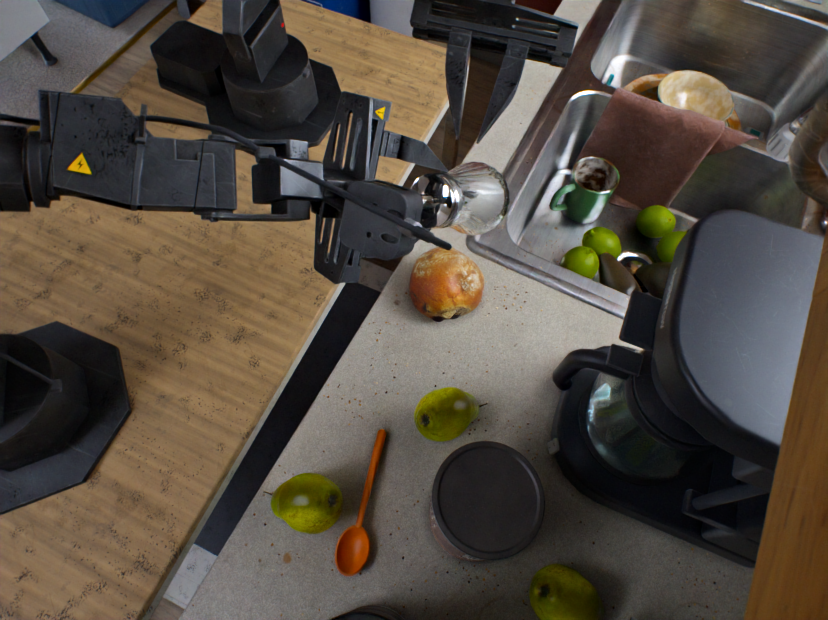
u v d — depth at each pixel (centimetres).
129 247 74.4
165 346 68.2
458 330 74.6
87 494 60.3
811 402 20.9
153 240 75.0
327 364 141.9
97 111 34.1
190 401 65.2
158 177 35.8
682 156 95.5
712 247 43.2
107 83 218.6
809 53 108.7
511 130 91.0
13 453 57.1
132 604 55.7
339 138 45.1
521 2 203.2
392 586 60.7
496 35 51.1
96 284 71.8
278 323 70.0
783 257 42.9
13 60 222.9
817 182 22.8
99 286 71.7
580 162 99.5
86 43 228.4
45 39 228.8
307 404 137.1
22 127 34.2
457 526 50.6
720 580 61.8
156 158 35.7
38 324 69.1
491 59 227.8
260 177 40.9
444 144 109.4
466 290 72.2
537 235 103.4
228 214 38.5
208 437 63.4
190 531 59.4
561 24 50.1
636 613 60.1
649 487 61.9
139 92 87.1
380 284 164.2
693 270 42.2
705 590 61.3
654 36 120.1
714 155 94.3
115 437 63.1
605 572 61.8
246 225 76.5
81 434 62.3
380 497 64.8
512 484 52.4
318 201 41.3
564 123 98.0
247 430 63.9
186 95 86.0
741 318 40.5
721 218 44.5
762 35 110.5
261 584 60.4
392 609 59.7
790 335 40.0
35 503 59.7
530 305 76.6
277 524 63.2
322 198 40.8
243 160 81.6
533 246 102.3
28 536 58.3
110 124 34.5
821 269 25.0
